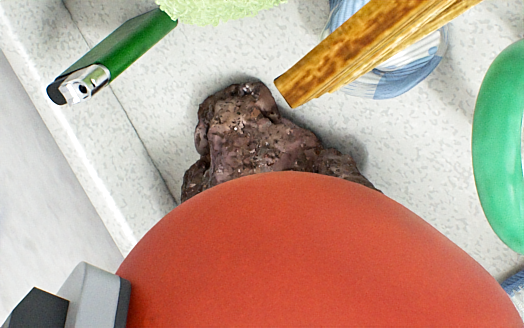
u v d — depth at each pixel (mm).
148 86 579
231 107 532
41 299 164
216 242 168
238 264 164
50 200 588
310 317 158
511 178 403
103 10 567
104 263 607
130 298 171
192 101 569
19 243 572
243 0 487
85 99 509
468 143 498
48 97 565
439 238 178
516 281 516
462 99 488
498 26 461
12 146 575
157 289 168
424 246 173
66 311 165
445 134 502
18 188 575
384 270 164
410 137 512
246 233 167
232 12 496
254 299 160
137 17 553
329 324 157
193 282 165
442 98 493
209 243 168
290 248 164
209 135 534
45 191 586
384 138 520
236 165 524
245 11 493
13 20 554
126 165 592
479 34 467
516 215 407
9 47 558
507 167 402
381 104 511
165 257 171
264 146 521
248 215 171
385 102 509
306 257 163
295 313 158
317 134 539
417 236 174
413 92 499
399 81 479
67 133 571
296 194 175
